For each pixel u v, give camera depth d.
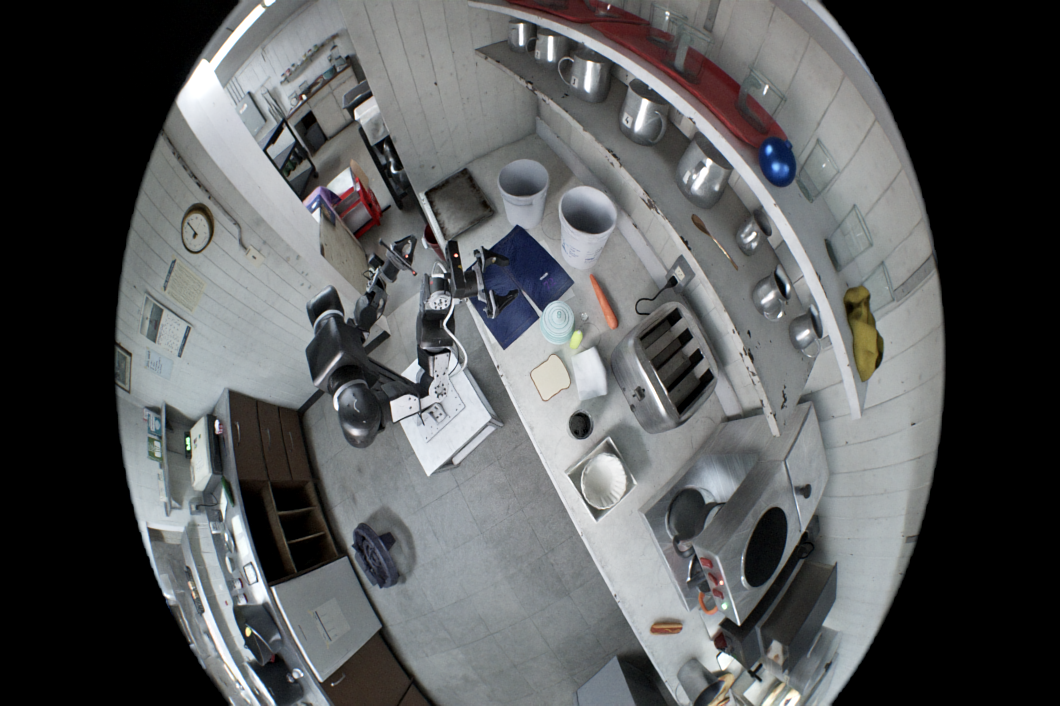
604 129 0.493
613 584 0.709
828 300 0.173
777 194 0.209
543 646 1.296
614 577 0.716
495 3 0.415
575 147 0.989
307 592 0.864
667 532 0.678
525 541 1.490
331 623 0.884
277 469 1.147
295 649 0.513
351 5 0.263
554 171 1.091
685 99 0.249
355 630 1.024
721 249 0.408
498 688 1.194
